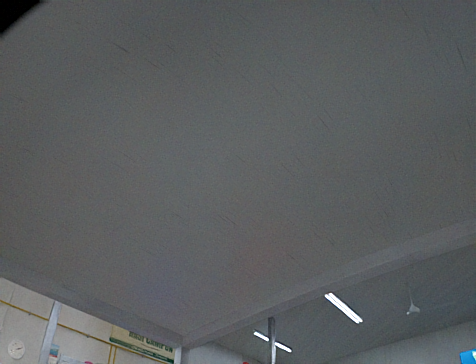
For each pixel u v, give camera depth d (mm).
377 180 557
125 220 603
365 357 7764
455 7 216
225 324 1005
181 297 908
